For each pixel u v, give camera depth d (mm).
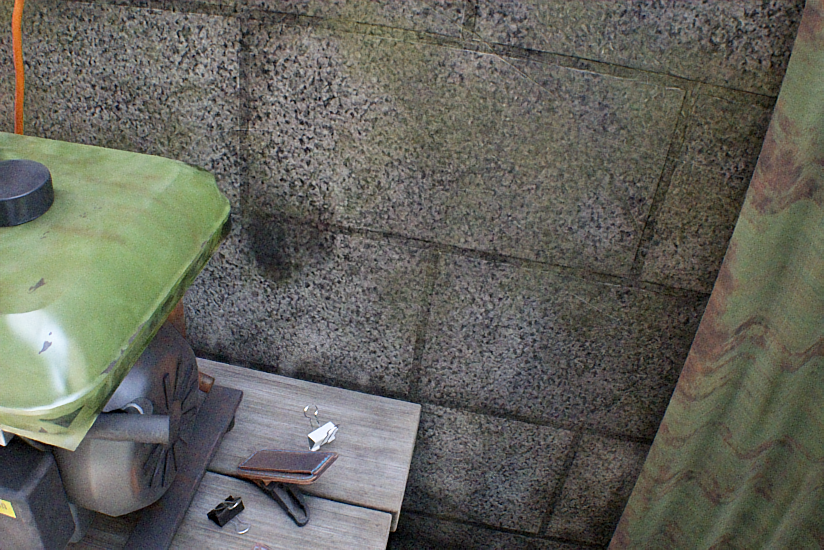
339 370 854
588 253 713
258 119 699
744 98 602
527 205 697
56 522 524
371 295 787
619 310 741
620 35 595
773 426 670
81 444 517
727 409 679
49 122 743
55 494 517
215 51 669
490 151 674
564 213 694
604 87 622
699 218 670
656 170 653
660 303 728
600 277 725
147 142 735
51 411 402
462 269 749
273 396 834
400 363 831
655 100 619
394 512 719
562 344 777
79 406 423
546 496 909
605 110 633
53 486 513
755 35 571
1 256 452
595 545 946
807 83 512
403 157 694
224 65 675
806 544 739
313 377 868
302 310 816
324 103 678
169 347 581
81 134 744
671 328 741
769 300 618
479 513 948
